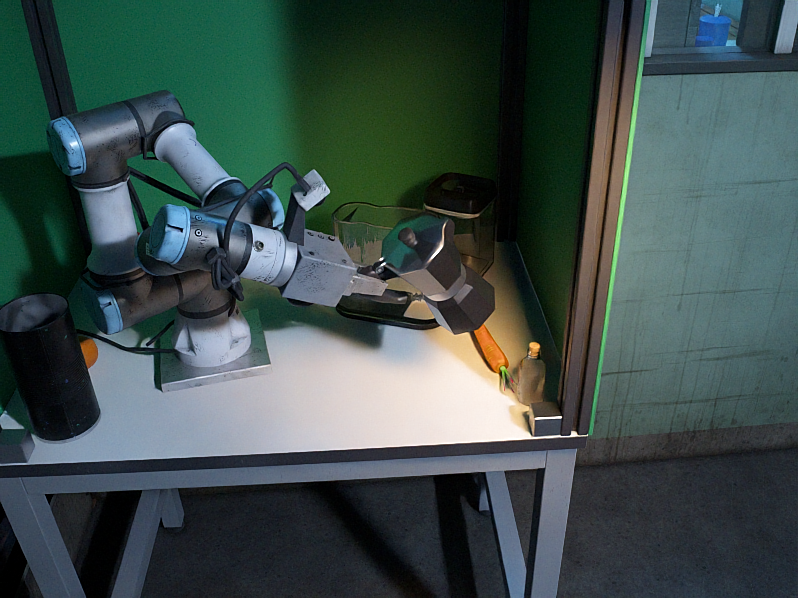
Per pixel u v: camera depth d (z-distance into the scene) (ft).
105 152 3.245
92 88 4.688
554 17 3.870
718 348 6.491
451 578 6.094
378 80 4.766
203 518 6.674
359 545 6.394
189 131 3.386
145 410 3.871
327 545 6.401
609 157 2.928
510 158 4.980
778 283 6.183
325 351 4.260
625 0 2.620
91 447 3.648
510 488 6.891
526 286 4.781
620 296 6.127
